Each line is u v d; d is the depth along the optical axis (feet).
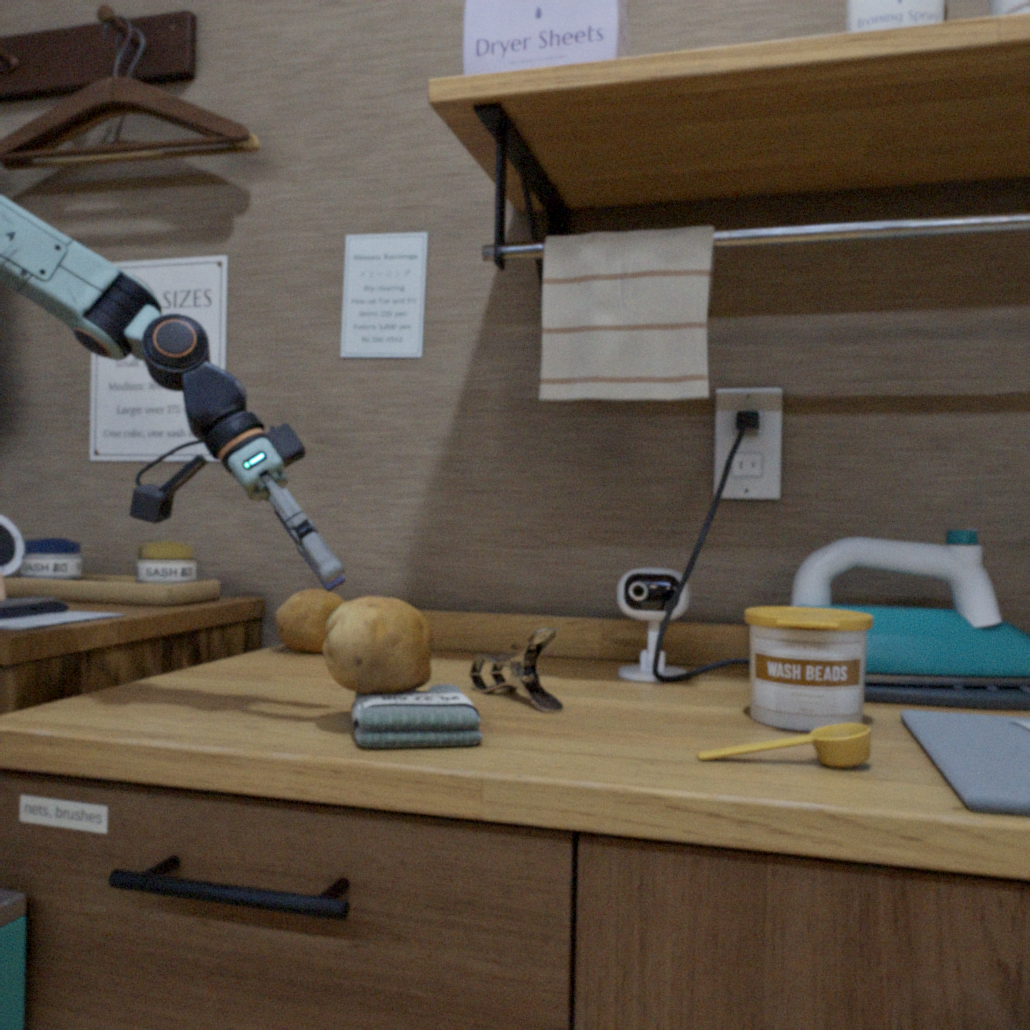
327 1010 2.065
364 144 3.788
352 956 2.050
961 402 3.199
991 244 3.176
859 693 2.358
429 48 3.715
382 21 3.768
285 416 3.878
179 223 4.014
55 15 4.186
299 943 2.083
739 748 2.024
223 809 2.135
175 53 3.954
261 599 3.833
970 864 1.660
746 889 1.829
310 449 3.847
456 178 3.683
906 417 3.245
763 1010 1.820
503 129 2.792
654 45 3.480
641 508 3.487
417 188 3.727
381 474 3.764
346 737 2.179
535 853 1.941
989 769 1.887
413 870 2.012
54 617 2.969
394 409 3.750
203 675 2.962
